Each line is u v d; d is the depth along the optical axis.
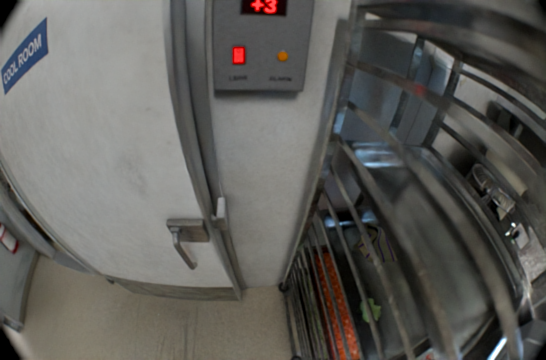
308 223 0.621
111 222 0.451
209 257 0.646
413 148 0.444
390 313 0.376
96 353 0.514
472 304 0.162
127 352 0.664
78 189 0.341
